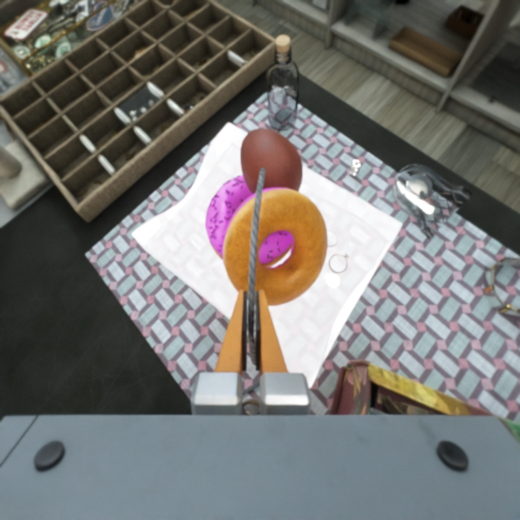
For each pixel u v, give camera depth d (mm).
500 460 72
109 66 476
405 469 69
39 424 80
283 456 72
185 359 309
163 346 316
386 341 298
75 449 74
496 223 334
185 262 349
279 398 90
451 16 1550
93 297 346
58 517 61
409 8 1679
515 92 1391
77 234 380
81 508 63
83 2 556
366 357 294
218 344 312
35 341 332
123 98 424
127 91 463
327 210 357
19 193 395
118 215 385
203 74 436
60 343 329
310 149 394
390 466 70
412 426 79
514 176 1366
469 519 61
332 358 296
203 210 373
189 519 61
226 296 329
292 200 262
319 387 288
